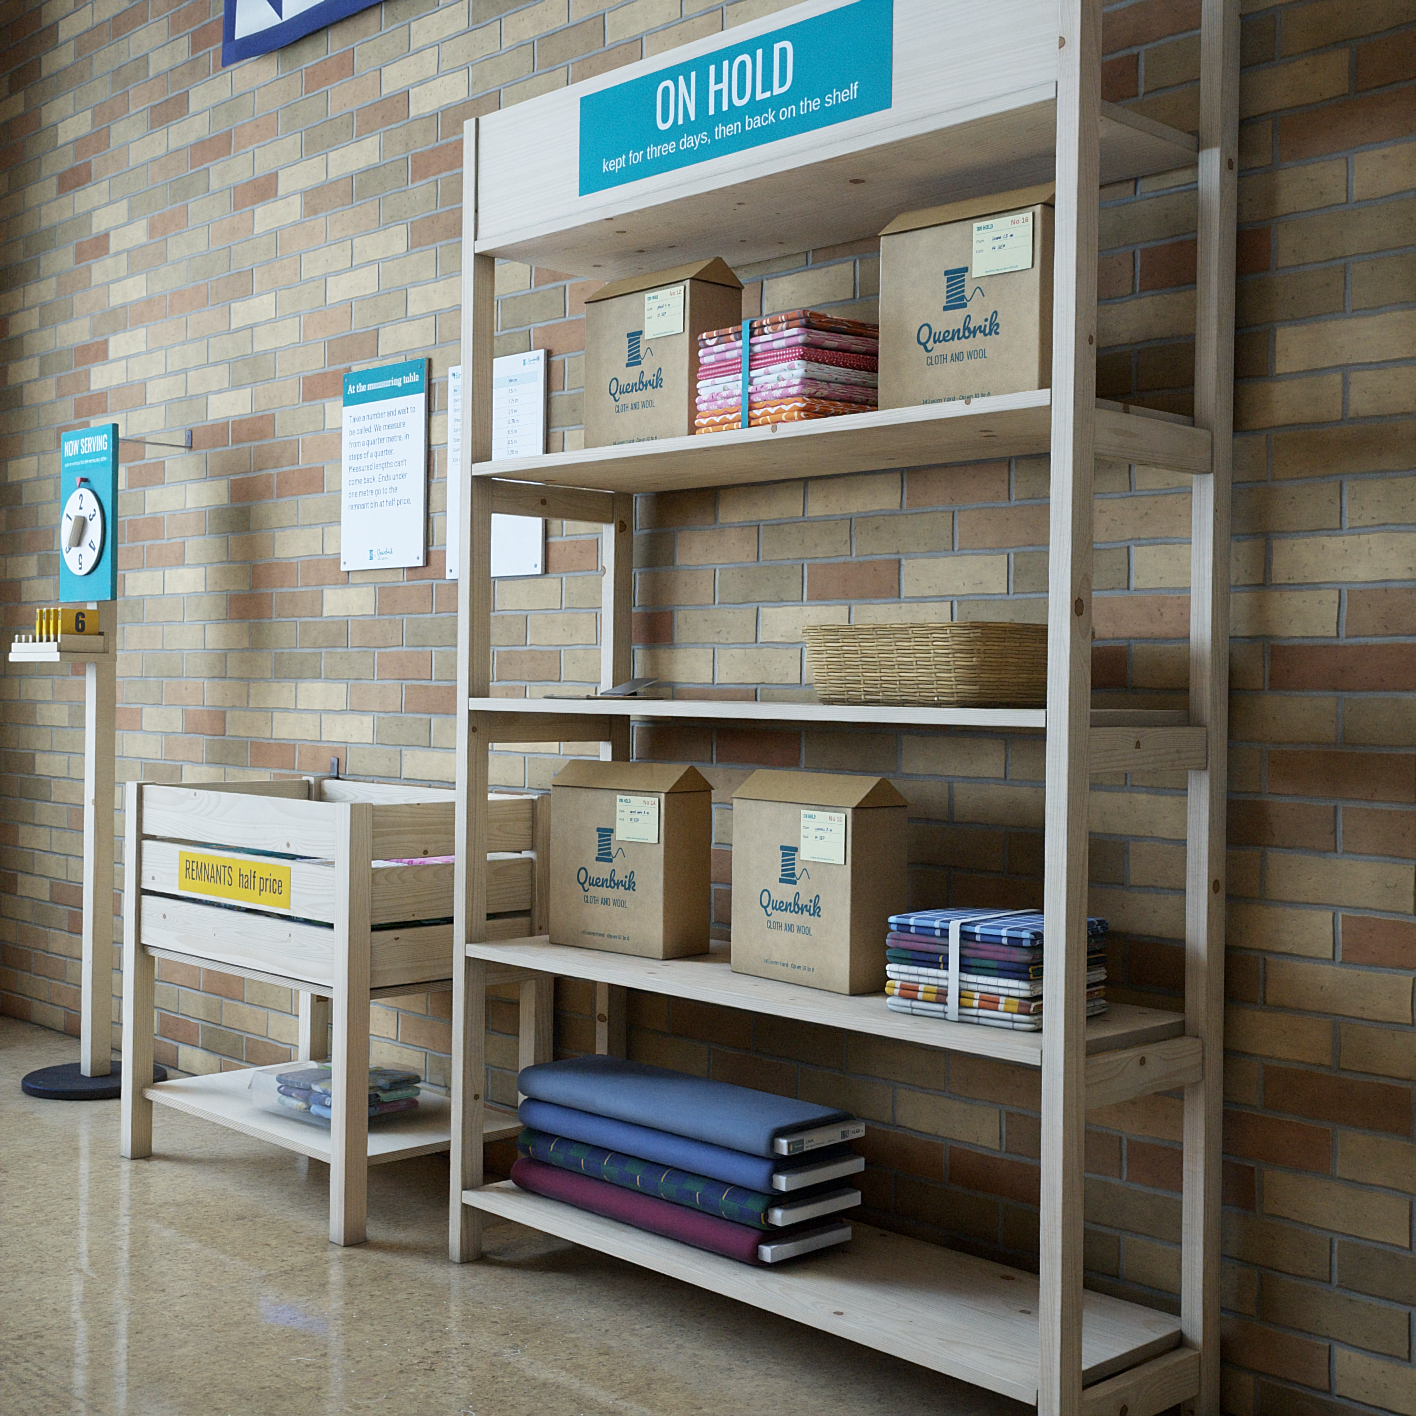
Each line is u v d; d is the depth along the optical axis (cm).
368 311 386.7
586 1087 286.9
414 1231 316.1
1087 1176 256.5
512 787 350.5
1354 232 229.2
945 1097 274.6
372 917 311.3
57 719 492.1
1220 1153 238.6
